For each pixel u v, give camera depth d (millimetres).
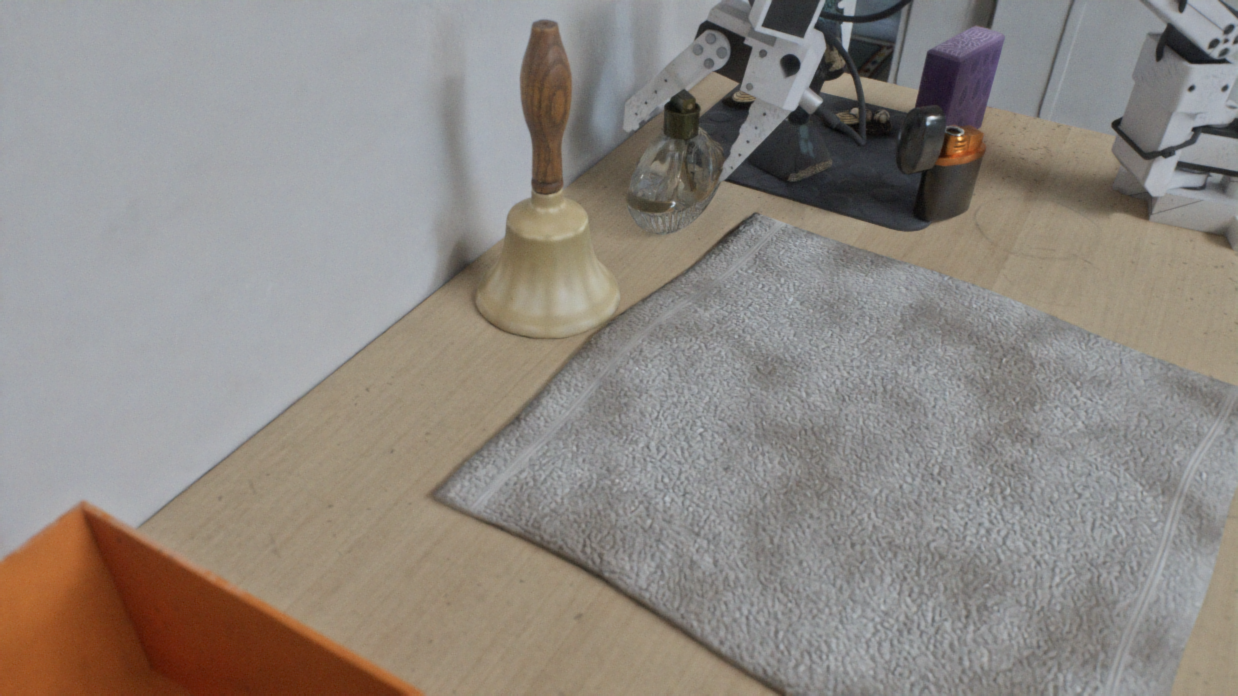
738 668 393
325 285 502
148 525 442
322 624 404
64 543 329
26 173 346
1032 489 466
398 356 537
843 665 389
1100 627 406
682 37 773
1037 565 431
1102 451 487
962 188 643
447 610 411
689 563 426
